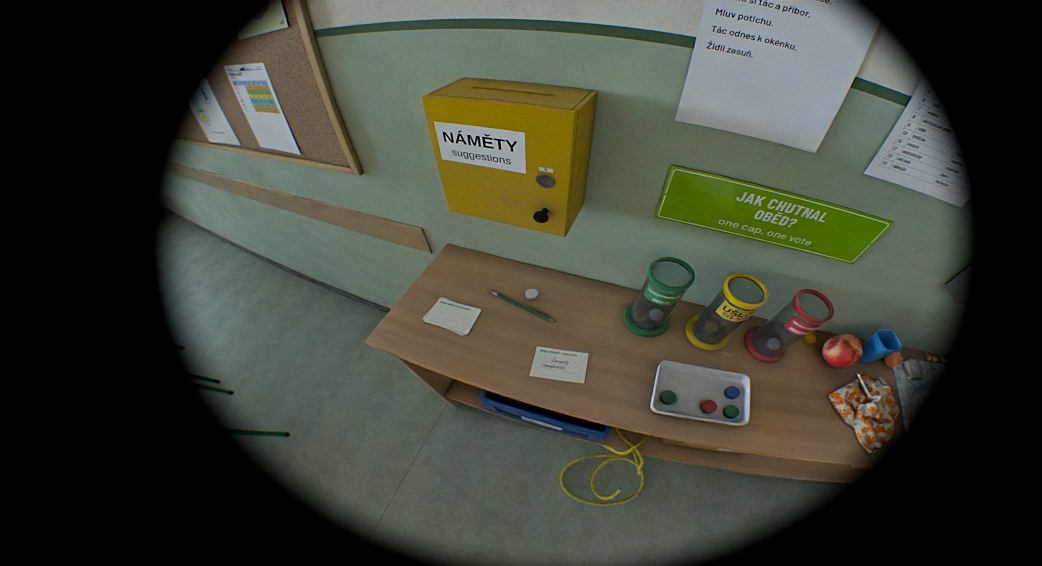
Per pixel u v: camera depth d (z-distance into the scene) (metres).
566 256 0.788
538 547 0.851
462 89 0.449
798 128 0.405
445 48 0.470
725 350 0.681
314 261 1.400
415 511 0.911
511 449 1.132
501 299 0.764
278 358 1.305
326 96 0.588
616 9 0.366
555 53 0.436
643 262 0.725
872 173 0.407
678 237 0.640
